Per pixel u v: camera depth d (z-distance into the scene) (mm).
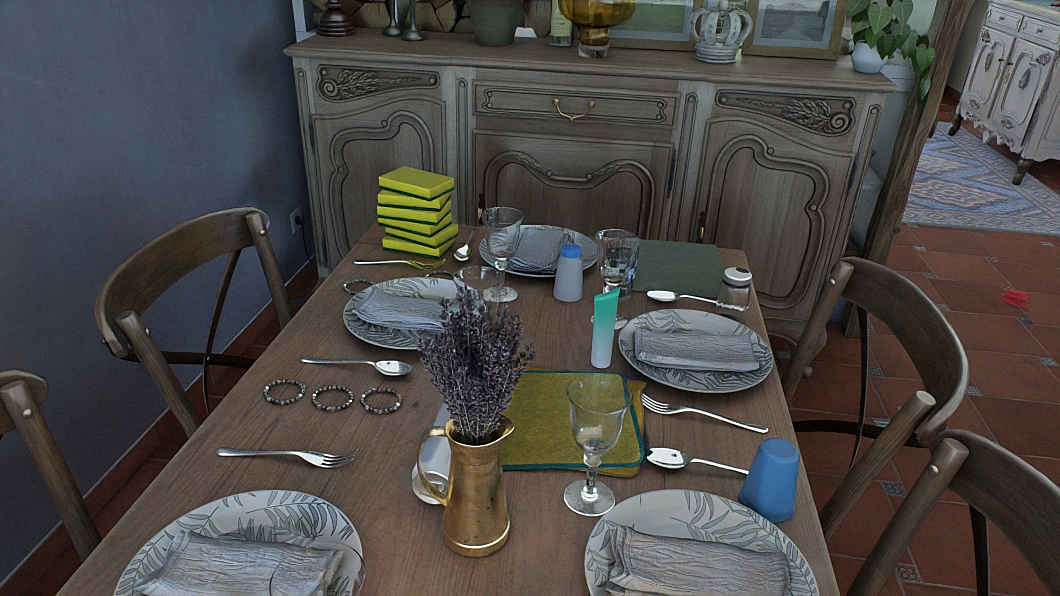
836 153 2193
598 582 837
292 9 2765
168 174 2104
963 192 4376
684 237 2405
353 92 2347
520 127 2311
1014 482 903
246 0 2433
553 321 1389
